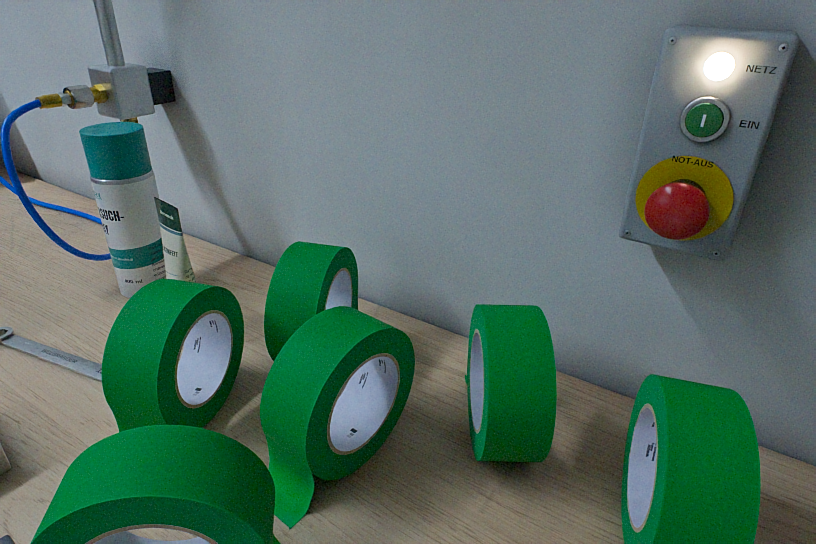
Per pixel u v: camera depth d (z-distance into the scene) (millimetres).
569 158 459
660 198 351
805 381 425
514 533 381
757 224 401
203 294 434
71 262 727
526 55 445
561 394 512
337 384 369
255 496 299
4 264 718
